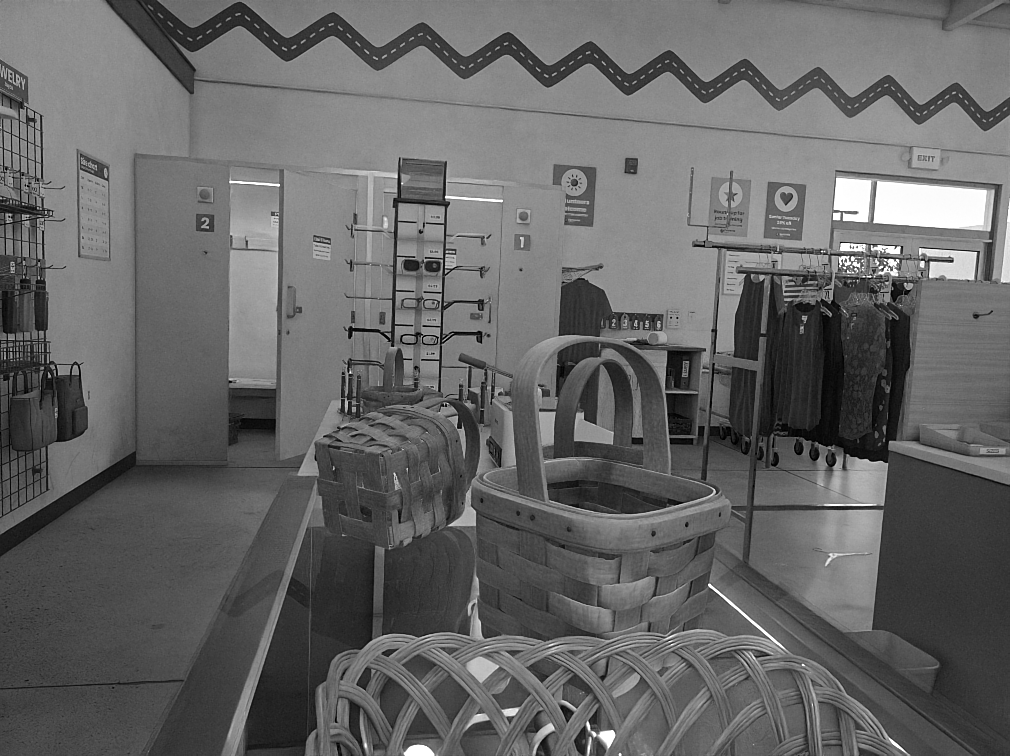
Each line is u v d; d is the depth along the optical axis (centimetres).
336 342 515.2
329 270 500.0
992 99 773.8
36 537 360.6
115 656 247.4
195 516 406.0
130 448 507.9
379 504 73.4
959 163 774.8
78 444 418.3
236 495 452.1
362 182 526.2
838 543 410.0
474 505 53.9
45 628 265.3
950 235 786.8
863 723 34.4
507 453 133.2
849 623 301.8
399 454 73.3
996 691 189.0
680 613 52.3
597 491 64.2
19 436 317.3
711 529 51.6
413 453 74.2
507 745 37.0
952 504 205.0
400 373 180.0
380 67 664.4
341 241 511.8
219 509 421.2
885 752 32.5
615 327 722.2
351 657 35.5
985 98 772.3
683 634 40.4
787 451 688.0
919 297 228.0
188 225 509.1
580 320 621.6
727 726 39.1
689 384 712.6
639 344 686.9
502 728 37.5
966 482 200.4
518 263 551.8
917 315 228.6
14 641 254.6
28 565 324.1
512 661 38.4
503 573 52.7
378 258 533.7
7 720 208.4
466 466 91.6
